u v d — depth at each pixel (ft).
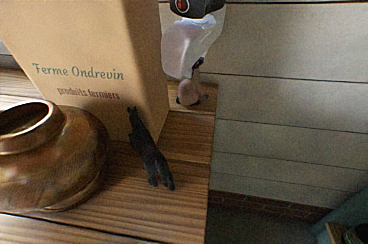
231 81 1.784
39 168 0.708
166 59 1.024
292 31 1.405
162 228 0.882
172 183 0.957
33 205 0.730
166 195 1.000
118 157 1.191
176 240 0.844
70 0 0.710
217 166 2.801
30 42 0.872
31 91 1.784
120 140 1.281
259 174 2.752
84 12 0.731
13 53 0.930
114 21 0.732
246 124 2.125
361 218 2.701
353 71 1.528
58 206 0.947
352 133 1.951
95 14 0.728
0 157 0.700
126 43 0.784
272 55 1.549
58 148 0.750
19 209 0.727
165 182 0.873
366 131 1.904
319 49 1.458
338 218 2.827
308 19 1.337
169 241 0.843
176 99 1.584
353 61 1.477
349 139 2.012
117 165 1.147
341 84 1.617
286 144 2.229
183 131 1.348
